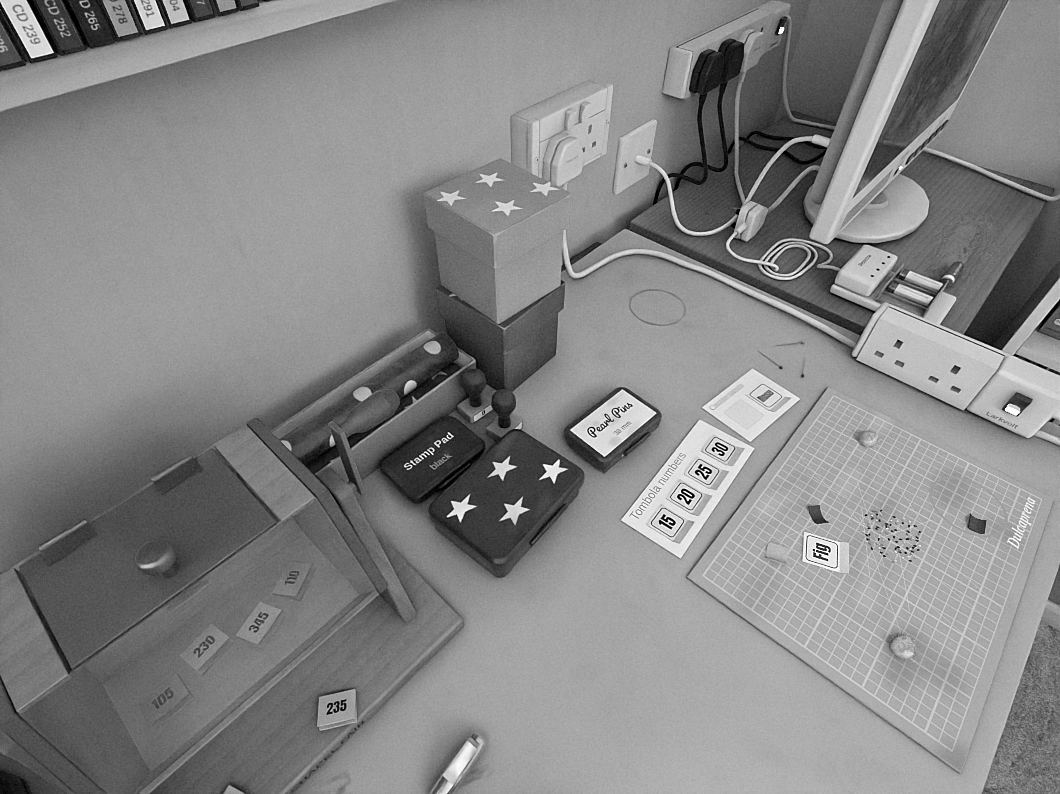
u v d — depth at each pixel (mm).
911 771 424
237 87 444
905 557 530
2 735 302
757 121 1188
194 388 544
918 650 476
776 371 691
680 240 886
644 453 612
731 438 623
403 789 417
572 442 599
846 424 633
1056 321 967
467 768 415
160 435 543
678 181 1044
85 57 257
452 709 451
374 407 391
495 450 571
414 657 461
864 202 816
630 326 744
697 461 602
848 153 703
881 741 436
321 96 495
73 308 436
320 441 554
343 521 352
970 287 808
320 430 555
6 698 269
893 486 581
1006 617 494
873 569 523
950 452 608
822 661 471
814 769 425
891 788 417
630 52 773
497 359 632
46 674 276
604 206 917
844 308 779
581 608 503
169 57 279
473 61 593
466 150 646
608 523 558
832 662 470
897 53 620
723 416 644
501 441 579
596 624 494
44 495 490
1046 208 1023
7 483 464
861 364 698
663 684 463
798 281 818
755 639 486
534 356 669
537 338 654
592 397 664
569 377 685
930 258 854
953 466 596
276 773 410
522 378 672
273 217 518
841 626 489
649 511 565
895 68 628
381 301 665
